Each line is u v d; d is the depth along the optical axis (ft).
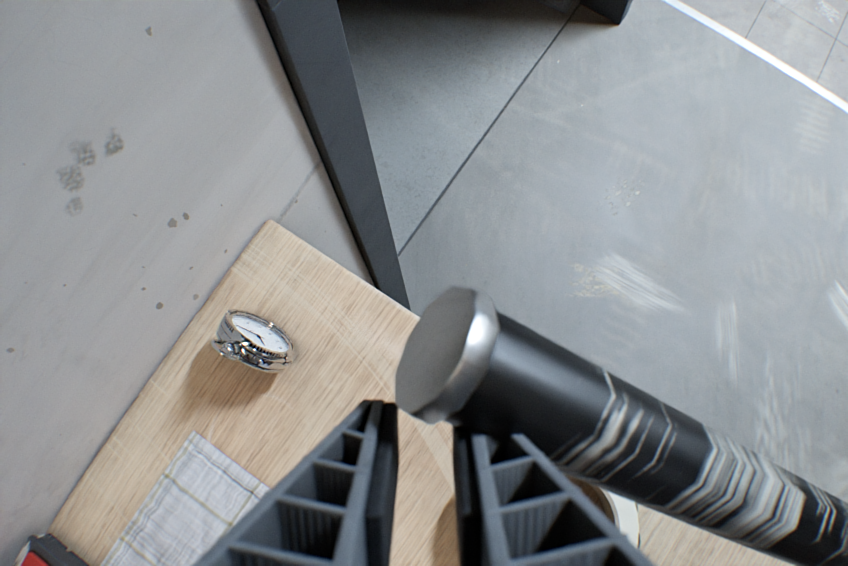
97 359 1.178
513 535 0.208
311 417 1.368
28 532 1.264
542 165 4.509
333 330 1.415
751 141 4.526
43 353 1.013
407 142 4.579
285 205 1.559
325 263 1.454
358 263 2.398
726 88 4.642
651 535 1.284
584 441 0.277
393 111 4.646
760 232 4.345
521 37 4.784
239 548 0.183
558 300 4.262
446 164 4.528
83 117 0.815
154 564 1.286
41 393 1.064
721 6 4.839
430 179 4.502
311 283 1.443
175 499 1.322
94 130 0.848
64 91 0.758
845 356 4.102
